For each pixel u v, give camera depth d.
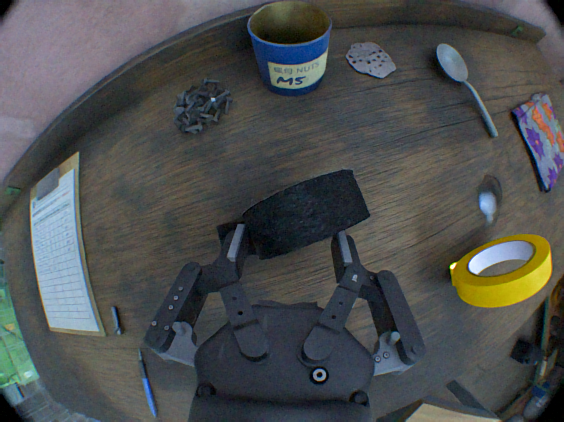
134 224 0.237
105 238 0.239
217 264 0.124
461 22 0.225
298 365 0.077
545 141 0.187
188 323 0.105
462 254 0.203
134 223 0.237
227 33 0.216
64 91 0.183
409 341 0.080
